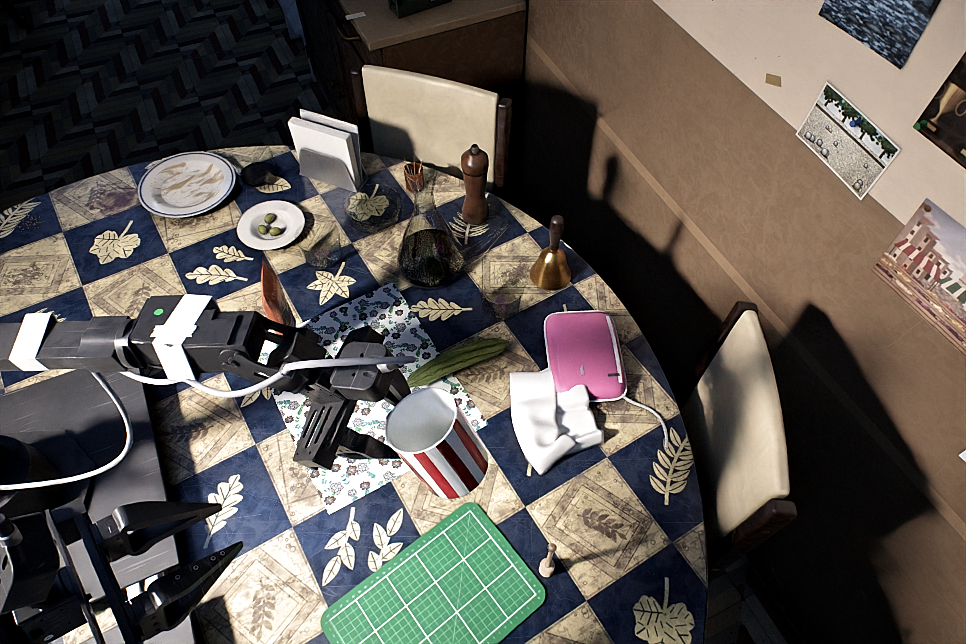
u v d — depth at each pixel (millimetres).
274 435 1067
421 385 1105
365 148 1505
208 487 1018
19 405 1044
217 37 2966
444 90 1331
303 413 1089
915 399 1035
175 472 1032
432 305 1215
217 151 1444
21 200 2395
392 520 991
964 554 1062
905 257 959
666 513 1000
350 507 1001
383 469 1035
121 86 2764
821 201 1061
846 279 1072
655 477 1031
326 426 635
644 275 1659
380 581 939
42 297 1219
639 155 1488
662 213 1486
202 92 2751
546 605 925
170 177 1387
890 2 851
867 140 948
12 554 421
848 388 1156
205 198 1356
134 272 1253
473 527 982
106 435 1016
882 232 980
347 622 909
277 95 2746
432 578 941
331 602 926
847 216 1026
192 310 618
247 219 1311
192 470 1034
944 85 826
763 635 1604
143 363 621
